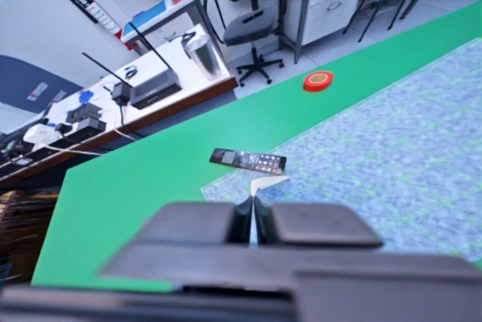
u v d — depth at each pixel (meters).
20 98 0.762
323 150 0.212
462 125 0.171
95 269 0.261
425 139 0.177
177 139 0.333
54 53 1.095
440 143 0.171
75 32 1.011
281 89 0.292
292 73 1.275
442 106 0.186
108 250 0.268
